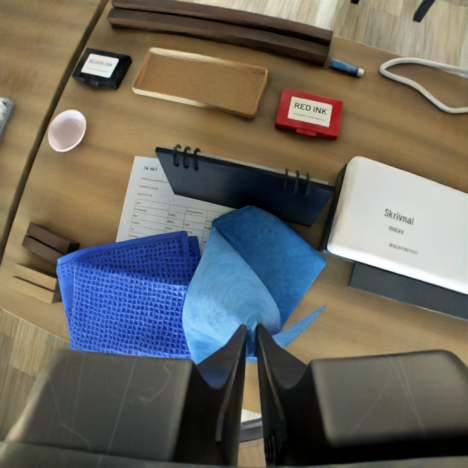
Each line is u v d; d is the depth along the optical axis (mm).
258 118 348
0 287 344
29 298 339
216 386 55
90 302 311
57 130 355
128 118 358
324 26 1334
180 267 315
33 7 394
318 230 329
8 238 351
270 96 350
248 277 201
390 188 266
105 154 354
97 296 312
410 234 260
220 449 53
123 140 355
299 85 350
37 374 1218
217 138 348
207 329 223
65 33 383
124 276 311
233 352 94
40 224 350
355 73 341
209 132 349
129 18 356
